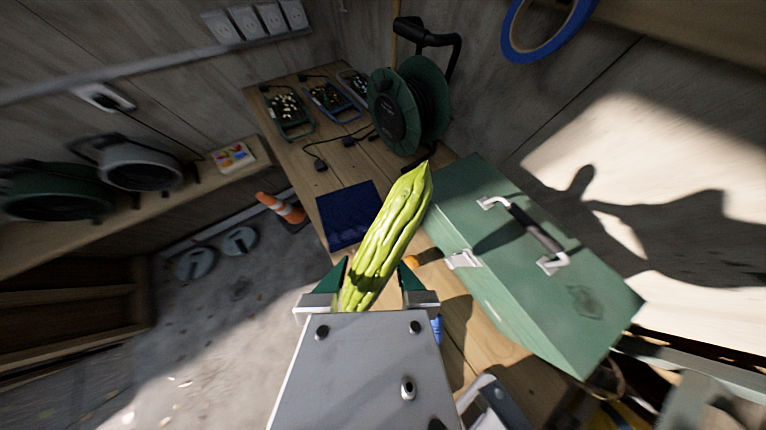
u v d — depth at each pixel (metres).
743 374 0.309
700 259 0.279
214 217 1.290
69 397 0.898
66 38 0.488
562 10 0.256
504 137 0.435
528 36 0.300
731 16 0.166
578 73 0.277
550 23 0.272
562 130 0.333
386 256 0.112
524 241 0.292
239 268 1.203
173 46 0.599
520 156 0.428
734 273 0.259
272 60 0.775
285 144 0.619
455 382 0.325
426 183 0.104
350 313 0.086
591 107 0.285
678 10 0.183
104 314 0.941
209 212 1.229
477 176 0.357
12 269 0.624
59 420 0.859
